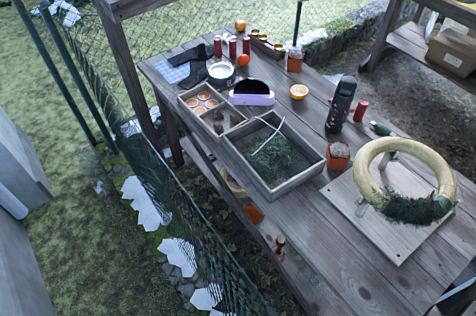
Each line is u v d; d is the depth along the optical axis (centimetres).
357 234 101.2
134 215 176.4
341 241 99.9
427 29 254.3
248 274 173.7
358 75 275.6
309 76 150.0
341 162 112.0
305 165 117.7
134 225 193.7
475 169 212.4
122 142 162.2
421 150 100.8
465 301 96.7
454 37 227.7
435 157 98.6
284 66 155.1
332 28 286.6
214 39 154.1
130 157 163.6
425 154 100.2
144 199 179.0
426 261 95.1
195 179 212.8
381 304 88.2
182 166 220.1
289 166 117.6
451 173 94.7
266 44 158.9
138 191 182.2
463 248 97.1
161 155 212.2
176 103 140.8
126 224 194.2
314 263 95.9
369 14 297.0
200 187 209.1
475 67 229.0
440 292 89.4
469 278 150.6
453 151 222.3
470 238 99.0
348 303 88.7
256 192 111.5
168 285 171.0
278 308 163.2
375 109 249.7
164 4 131.4
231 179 188.7
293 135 120.9
